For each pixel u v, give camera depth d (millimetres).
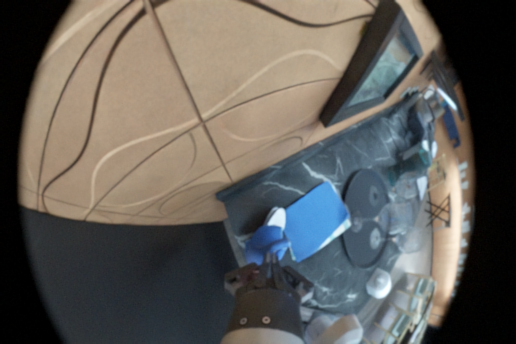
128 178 112
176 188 200
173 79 65
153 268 239
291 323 73
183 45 50
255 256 276
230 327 78
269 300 94
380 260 323
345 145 423
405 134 434
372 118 360
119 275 137
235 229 383
